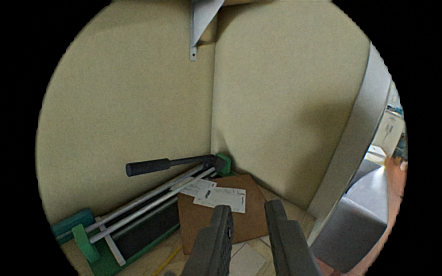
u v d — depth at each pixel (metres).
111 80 0.318
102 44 0.276
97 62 0.284
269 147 0.498
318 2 0.284
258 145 0.522
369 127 0.305
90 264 0.281
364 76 0.281
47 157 0.268
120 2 0.259
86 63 0.269
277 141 0.474
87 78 0.282
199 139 0.606
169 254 0.343
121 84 0.337
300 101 0.394
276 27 0.365
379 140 2.771
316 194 0.435
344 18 0.265
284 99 0.419
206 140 0.640
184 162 0.425
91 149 0.337
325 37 0.308
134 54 0.332
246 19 0.403
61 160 0.294
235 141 0.579
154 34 0.345
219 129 0.611
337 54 0.307
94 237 0.286
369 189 0.843
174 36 0.383
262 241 0.387
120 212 0.349
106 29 0.268
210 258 0.065
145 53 0.349
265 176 0.546
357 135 0.326
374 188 0.828
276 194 0.541
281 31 0.361
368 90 0.284
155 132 0.453
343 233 0.724
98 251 0.310
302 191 0.474
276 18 0.356
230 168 0.645
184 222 0.398
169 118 0.471
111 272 0.278
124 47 0.310
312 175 0.438
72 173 0.320
